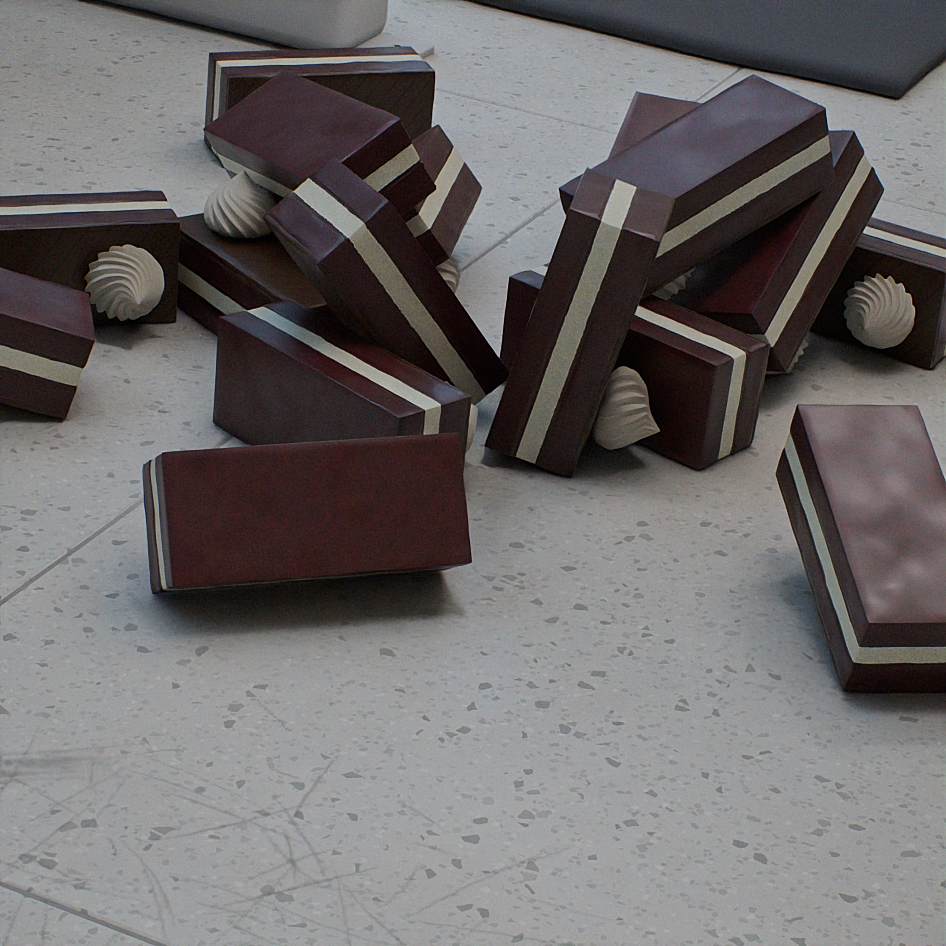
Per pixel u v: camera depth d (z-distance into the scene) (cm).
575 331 114.8
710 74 169.4
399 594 107.5
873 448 107.8
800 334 126.1
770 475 120.0
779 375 129.6
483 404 123.8
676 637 106.5
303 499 103.8
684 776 97.6
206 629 103.8
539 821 94.2
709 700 102.5
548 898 90.3
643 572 111.0
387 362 114.5
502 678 102.5
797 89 168.3
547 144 155.4
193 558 102.2
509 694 101.5
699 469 119.6
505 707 100.7
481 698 101.1
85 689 99.2
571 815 94.7
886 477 106.7
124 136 150.4
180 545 102.2
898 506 105.7
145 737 96.7
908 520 105.2
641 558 112.0
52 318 117.2
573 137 156.8
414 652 103.7
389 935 87.7
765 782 97.8
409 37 170.6
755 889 91.8
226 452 103.1
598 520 114.7
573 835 93.7
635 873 92.0
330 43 164.4
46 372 117.1
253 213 127.2
